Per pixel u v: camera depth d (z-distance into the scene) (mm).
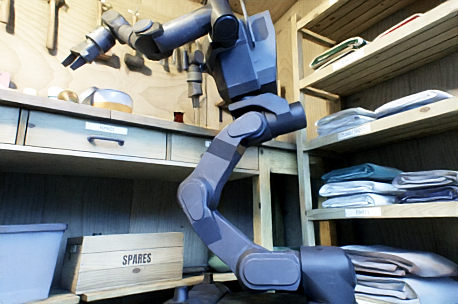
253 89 1334
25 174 1684
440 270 1402
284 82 2654
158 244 1529
